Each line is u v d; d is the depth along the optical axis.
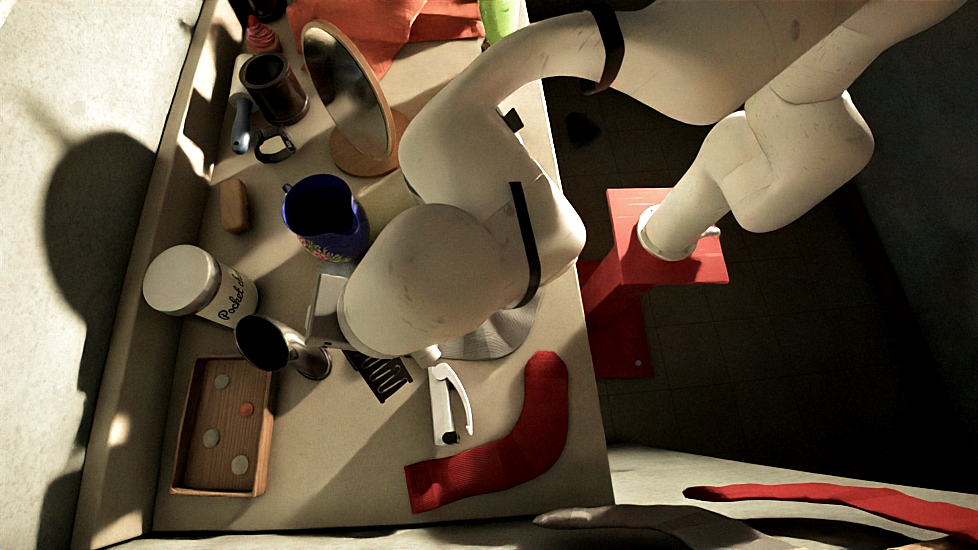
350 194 0.518
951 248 1.204
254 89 0.613
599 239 1.592
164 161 0.572
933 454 1.246
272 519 0.475
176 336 0.555
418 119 0.232
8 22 0.369
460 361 0.541
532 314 0.558
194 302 0.455
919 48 1.240
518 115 0.634
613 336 1.435
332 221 0.609
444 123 0.225
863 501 0.289
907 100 1.304
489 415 0.514
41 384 0.386
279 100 0.643
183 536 0.467
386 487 0.486
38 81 0.402
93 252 0.463
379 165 0.651
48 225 0.409
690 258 0.775
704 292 1.496
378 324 0.215
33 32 0.396
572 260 0.254
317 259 0.603
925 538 0.264
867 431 1.288
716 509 0.429
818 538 0.303
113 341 0.473
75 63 0.448
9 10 0.160
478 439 0.503
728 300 1.481
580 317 0.558
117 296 0.494
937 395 1.257
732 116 0.531
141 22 0.557
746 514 0.396
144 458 0.475
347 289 0.259
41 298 0.395
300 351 0.478
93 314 0.457
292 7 0.706
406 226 0.193
